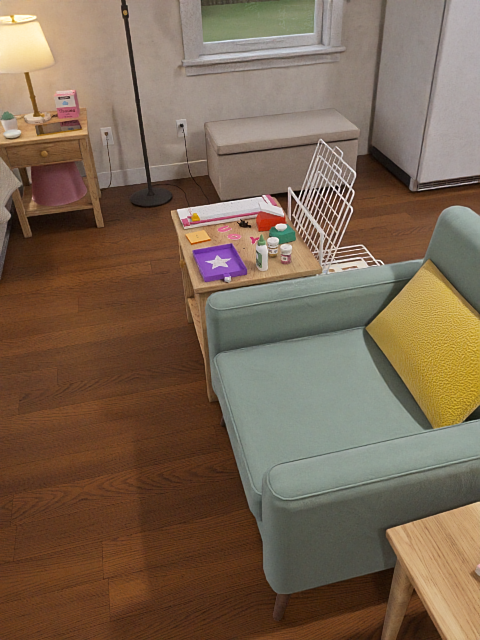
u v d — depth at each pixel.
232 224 2.210
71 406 2.224
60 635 1.533
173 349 2.482
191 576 1.653
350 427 1.508
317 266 1.942
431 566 1.115
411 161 3.575
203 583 1.635
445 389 1.451
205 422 2.132
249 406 1.580
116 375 2.360
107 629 1.541
